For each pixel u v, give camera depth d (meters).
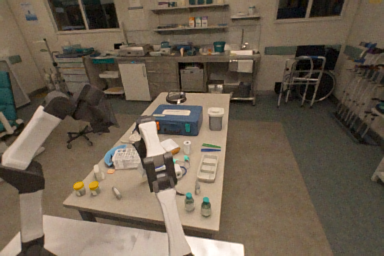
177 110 1.475
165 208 0.602
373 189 1.858
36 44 4.539
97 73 4.294
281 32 3.383
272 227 1.592
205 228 0.792
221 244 0.746
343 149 2.381
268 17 3.313
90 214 1.040
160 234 0.795
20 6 4.157
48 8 4.089
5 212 1.880
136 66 3.674
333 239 1.487
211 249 0.733
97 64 4.276
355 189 1.868
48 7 4.078
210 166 1.101
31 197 0.608
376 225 1.563
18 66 4.441
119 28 3.983
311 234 1.527
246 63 3.151
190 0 3.228
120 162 1.173
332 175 2.033
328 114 3.149
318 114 3.168
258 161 2.286
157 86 3.779
